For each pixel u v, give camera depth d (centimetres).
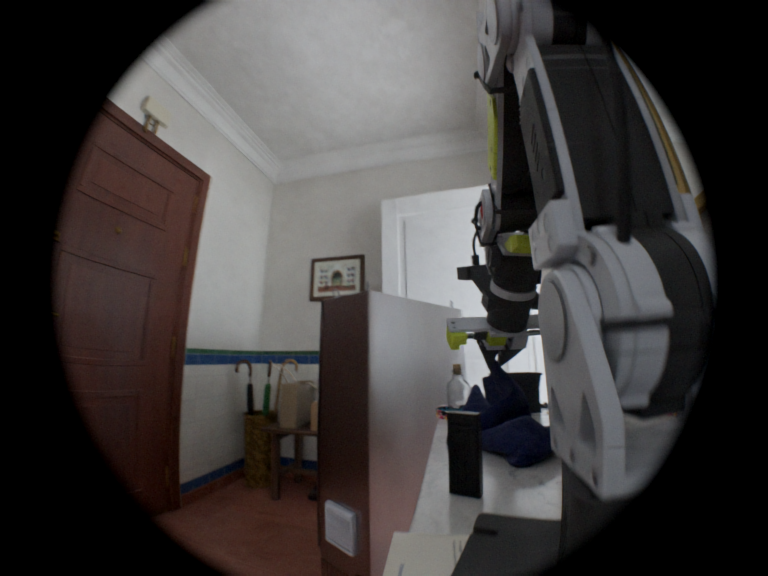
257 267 240.2
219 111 190.9
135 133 135.1
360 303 107.5
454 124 215.4
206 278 185.8
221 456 181.5
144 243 142.9
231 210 212.7
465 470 22.9
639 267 9.2
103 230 120.4
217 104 186.0
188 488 151.1
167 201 157.4
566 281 11.4
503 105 24.1
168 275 157.2
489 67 20.8
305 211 255.0
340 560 92.4
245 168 230.2
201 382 174.0
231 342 204.3
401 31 144.8
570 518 8.7
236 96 182.9
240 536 123.4
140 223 140.7
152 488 127.9
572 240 12.0
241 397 208.5
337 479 100.4
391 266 198.9
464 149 230.6
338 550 94.0
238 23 133.1
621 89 9.8
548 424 44.0
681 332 8.3
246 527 132.5
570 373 10.9
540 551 12.5
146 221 143.6
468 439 23.3
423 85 181.0
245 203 229.1
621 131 9.9
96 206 116.5
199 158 182.2
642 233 10.4
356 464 95.4
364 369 100.4
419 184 234.9
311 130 219.9
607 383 8.8
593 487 8.4
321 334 121.2
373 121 212.6
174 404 151.2
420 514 20.0
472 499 21.9
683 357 8.4
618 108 9.9
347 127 218.1
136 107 133.8
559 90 13.6
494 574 11.2
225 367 196.0
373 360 101.5
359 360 102.8
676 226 10.2
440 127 218.8
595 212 12.2
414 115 207.0
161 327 150.3
